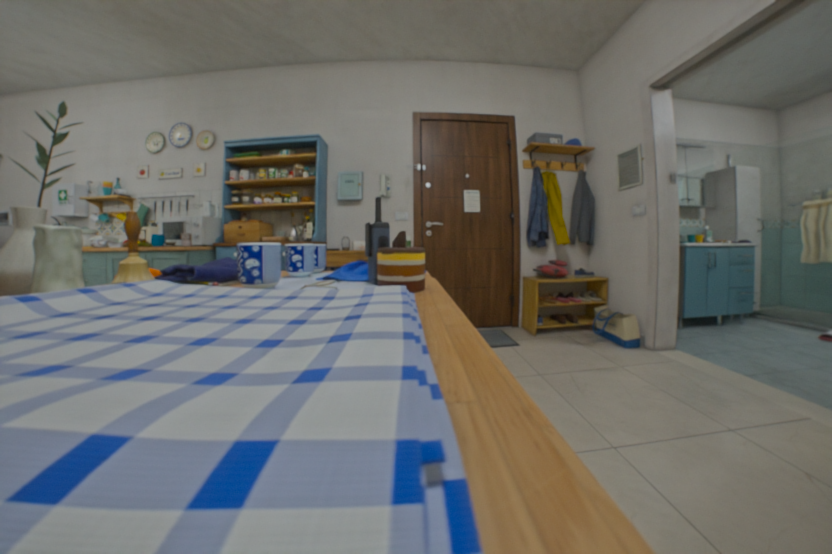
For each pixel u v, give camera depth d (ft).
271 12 5.577
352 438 0.219
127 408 0.242
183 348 0.455
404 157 7.681
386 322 0.615
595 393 3.918
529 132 7.748
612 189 6.719
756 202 6.951
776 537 1.628
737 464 2.300
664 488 2.152
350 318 0.673
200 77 7.491
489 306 7.802
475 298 7.789
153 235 5.710
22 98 7.339
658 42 4.903
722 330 6.269
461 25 6.204
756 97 7.316
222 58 6.962
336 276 1.815
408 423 0.242
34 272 0.829
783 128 7.808
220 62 7.120
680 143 7.194
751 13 3.276
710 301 6.432
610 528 0.176
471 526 0.169
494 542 0.173
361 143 7.647
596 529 0.175
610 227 6.860
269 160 6.961
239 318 0.682
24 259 0.908
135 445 0.198
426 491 0.196
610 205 6.829
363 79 7.614
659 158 5.273
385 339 0.496
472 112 7.702
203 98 7.506
